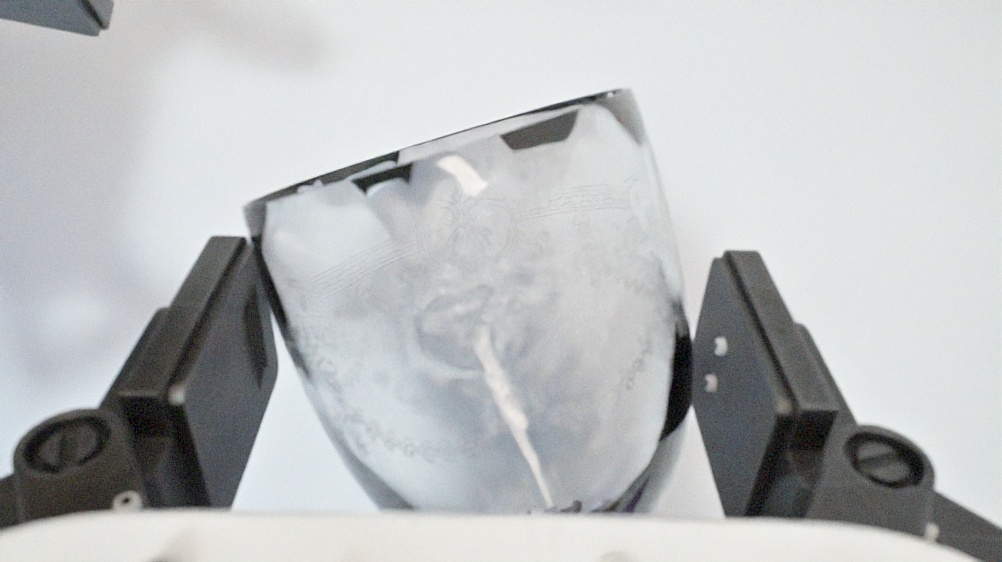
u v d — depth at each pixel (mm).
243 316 121
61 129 298
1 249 292
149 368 98
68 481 86
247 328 123
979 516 94
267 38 303
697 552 65
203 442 105
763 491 108
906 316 297
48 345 289
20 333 289
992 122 307
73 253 293
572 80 304
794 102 306
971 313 298
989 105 307
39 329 289
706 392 132
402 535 65
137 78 301
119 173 296
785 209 301
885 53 309
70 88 299
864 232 301
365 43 304
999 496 291
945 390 295
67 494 85
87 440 92
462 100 303
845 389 294
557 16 307
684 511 287
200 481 106
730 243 299
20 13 146
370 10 306
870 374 295
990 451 292
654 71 306
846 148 304
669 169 301
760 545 66
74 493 85
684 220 299
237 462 120
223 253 121
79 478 87
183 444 102
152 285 292
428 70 304
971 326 297
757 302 116
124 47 302
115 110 299
